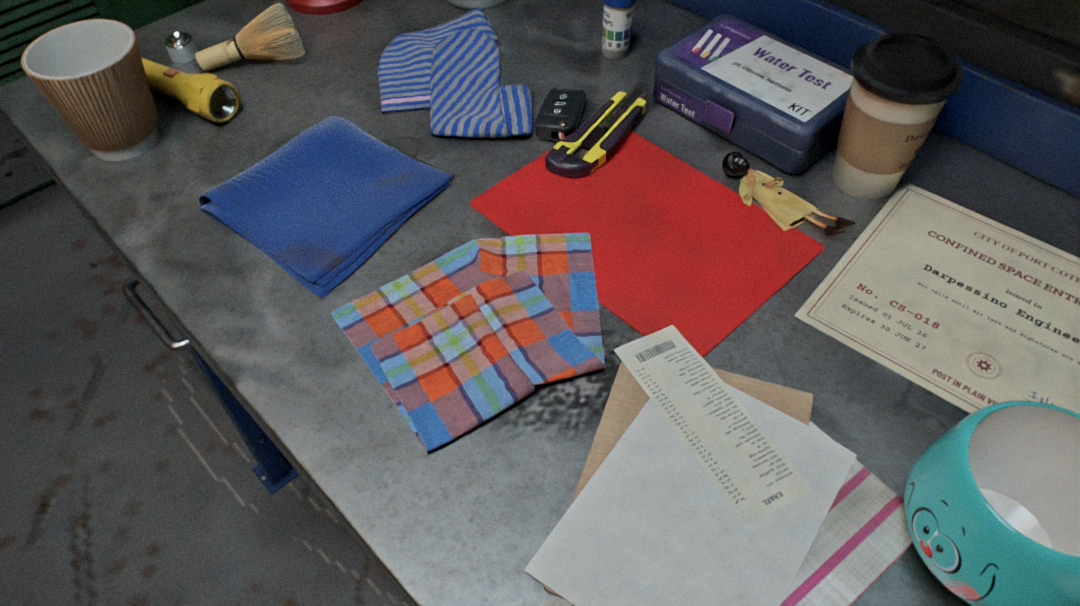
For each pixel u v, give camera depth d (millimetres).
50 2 1917
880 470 576
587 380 633
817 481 565
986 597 462
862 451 586
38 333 1835
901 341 649
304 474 598
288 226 744
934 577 526
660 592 517
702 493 561
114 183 802
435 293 695
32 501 1563
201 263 727
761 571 524
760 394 613
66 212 2096
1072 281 685
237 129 853
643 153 807
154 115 826
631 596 516
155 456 1620
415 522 560
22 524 1532
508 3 1003
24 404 1710
